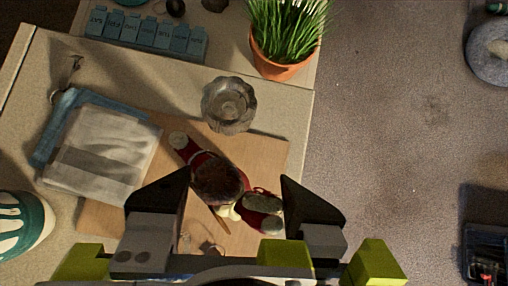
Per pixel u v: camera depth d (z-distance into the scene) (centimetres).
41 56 33.4
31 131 31.6
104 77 33.6
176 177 15.8
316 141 131.3
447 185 133.4
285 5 35.2
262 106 34.9
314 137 131.6
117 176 29.3
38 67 33.1
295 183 17.8
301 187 17.3
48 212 27.4
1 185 30.2
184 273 10.9
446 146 137.4
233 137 33.3
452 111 141.6
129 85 33.7
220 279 9.8
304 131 34.8
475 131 140.6
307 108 35.4
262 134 34.2
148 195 13.1
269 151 33.4
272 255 10.9
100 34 42.3
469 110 142.6
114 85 33.5
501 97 145.8
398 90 140.9
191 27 47.0
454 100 142.9
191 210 31.2
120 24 42.9
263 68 42.3
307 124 35.0
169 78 34.4
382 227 126.3
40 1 131.4
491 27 139.3
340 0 148.2
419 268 124.3
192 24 47.1
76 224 30.1
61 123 31.2
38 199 27.1
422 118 139.2
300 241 11.9
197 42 43.6
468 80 146.0
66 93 31.9
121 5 46.5
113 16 43.1
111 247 30.0
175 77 34.5
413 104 140.2
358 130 134.5
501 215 133.0
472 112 142.5
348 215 125.8
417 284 122.8
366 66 141.9
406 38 147.5
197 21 47.3
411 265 124.2
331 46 142.1
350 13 147.2
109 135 30.2
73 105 31.7
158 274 10.8
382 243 13.4
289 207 16.0
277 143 33.7
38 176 30.3
